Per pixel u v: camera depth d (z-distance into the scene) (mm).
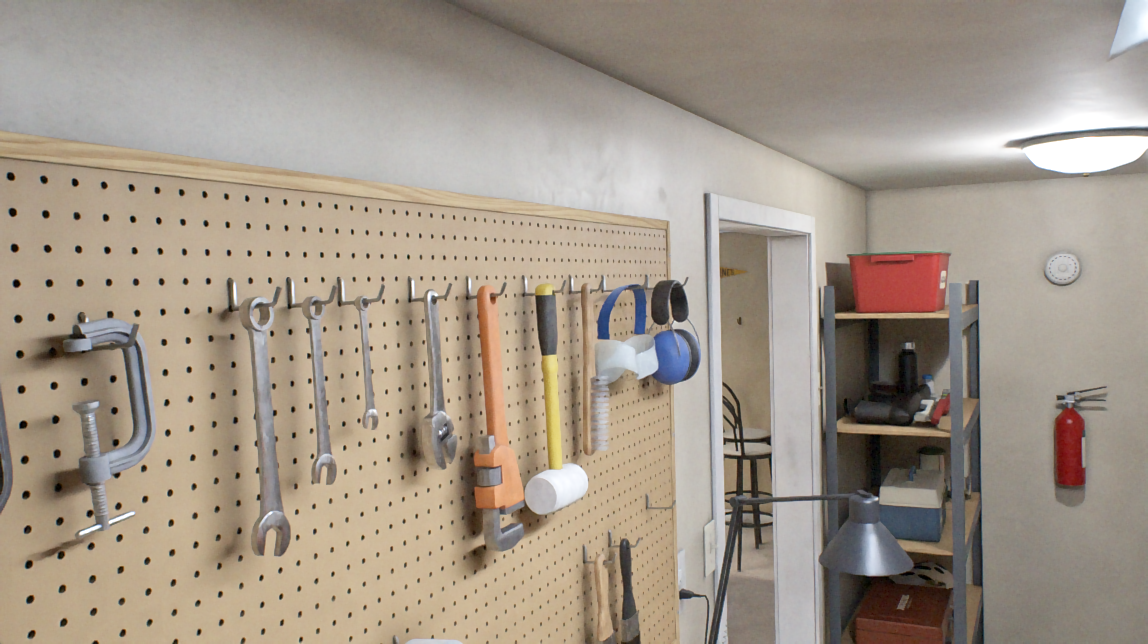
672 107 2059
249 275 919
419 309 1169
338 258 1035
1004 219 4086
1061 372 4024
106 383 780
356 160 1107
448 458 1152
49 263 737
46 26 767
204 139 907
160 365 827
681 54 1605
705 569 2226
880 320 4312
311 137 1039
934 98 2080
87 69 799
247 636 915
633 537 1774
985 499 4167
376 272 1094
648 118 1932
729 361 7400
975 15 1419
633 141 1860
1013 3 1363
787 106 2123
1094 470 3991
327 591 1017
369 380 1024
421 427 1171
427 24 1237
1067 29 1521
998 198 4092
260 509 878
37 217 729
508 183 1422
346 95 1092
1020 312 4077
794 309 3266
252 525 921
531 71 1489
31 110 755
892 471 3696
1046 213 4020
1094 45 1637
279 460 954
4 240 706
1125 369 3929
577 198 1633
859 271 3416
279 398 954
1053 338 4030
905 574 4007
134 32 840
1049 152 2740
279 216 956
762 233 3044
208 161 872
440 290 1210
